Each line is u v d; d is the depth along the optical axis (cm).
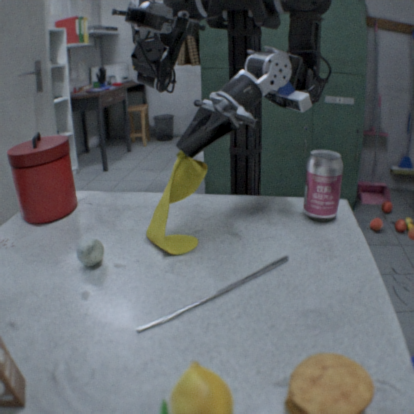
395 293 146.8
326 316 38.1
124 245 54.4
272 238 55.2
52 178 59.3
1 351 24.8
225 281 45.5
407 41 209.4
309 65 68.7
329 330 35.9
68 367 31.3
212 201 68.9
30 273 46.7
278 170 222.9
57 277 46.1
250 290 43.6
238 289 43.9
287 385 29.6
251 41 70.6
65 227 60.2
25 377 29.1
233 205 66.9
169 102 419.9
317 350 33.4
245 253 51.6
